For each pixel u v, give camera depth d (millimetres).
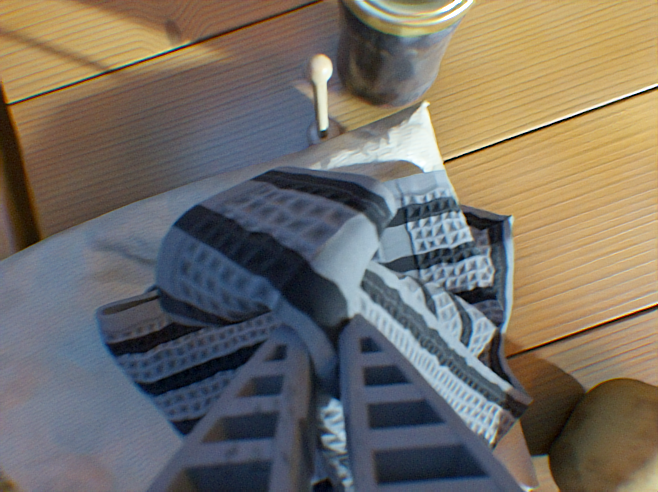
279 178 127
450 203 232
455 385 204
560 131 287
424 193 229
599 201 283
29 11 297
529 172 285
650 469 210
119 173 288
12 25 297
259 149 288
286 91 291
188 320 125
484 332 204
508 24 293
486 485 54
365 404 68
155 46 294
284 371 77
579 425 238
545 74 290
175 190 260
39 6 298
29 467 256
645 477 211
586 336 276
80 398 253
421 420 71
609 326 277
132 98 292
